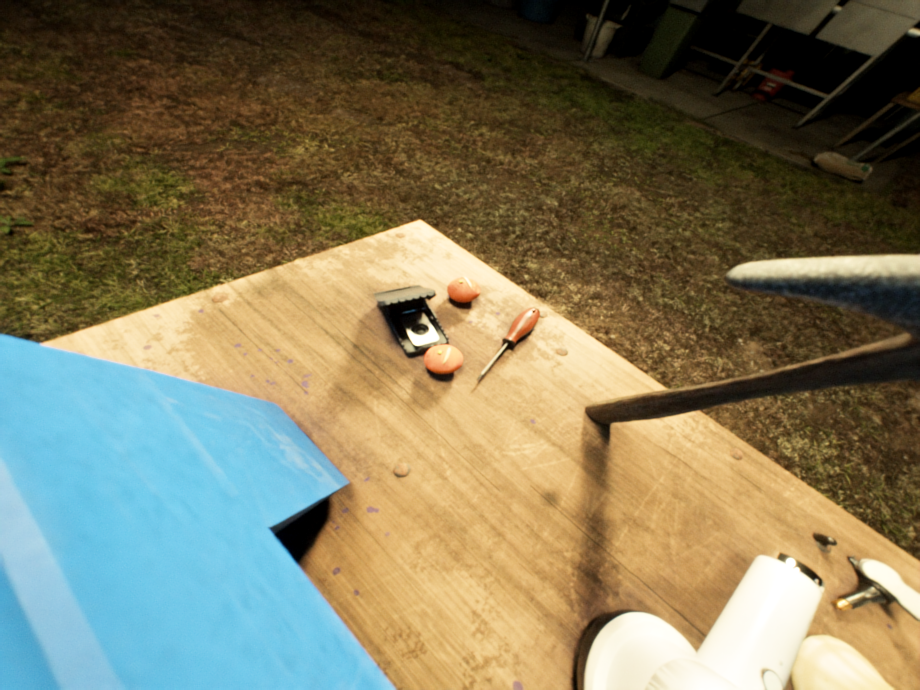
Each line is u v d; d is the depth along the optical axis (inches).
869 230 72.95
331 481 7.89
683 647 7.80
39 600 2.13
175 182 46.34
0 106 49.70
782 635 7.01
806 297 3.92
